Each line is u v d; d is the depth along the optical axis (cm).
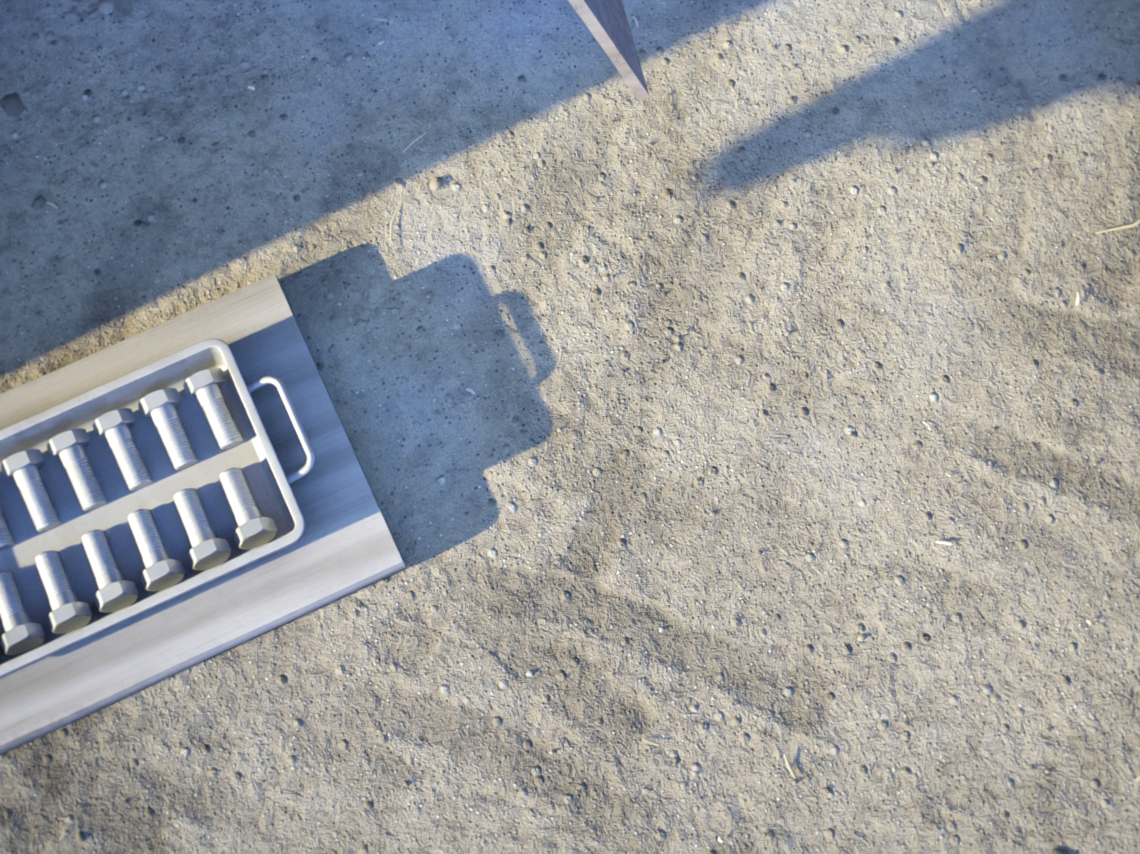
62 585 165.9
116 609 166.8
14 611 165.2
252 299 175.1
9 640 163.7
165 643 167.0
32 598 168.0
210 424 169.9
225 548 166.3
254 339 174.0
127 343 174.3
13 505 170.3
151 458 171.1
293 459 171.0
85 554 168.9
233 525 169.2
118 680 166.2
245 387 168.2
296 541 168.1
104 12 186.3
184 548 168.8
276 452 171.2
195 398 172.4
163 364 168.9
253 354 173.7
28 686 166.3
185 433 170.3
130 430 170.0
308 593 167.8
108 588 164.7
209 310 174.9
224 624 167.3
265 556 167.9
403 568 169.9
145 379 169.4
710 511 171.8
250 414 167.5
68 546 169.2
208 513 169.6
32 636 164.1
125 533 169.3
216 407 169.5
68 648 167.1
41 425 168.6
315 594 167.8
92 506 168.3
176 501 168.3
